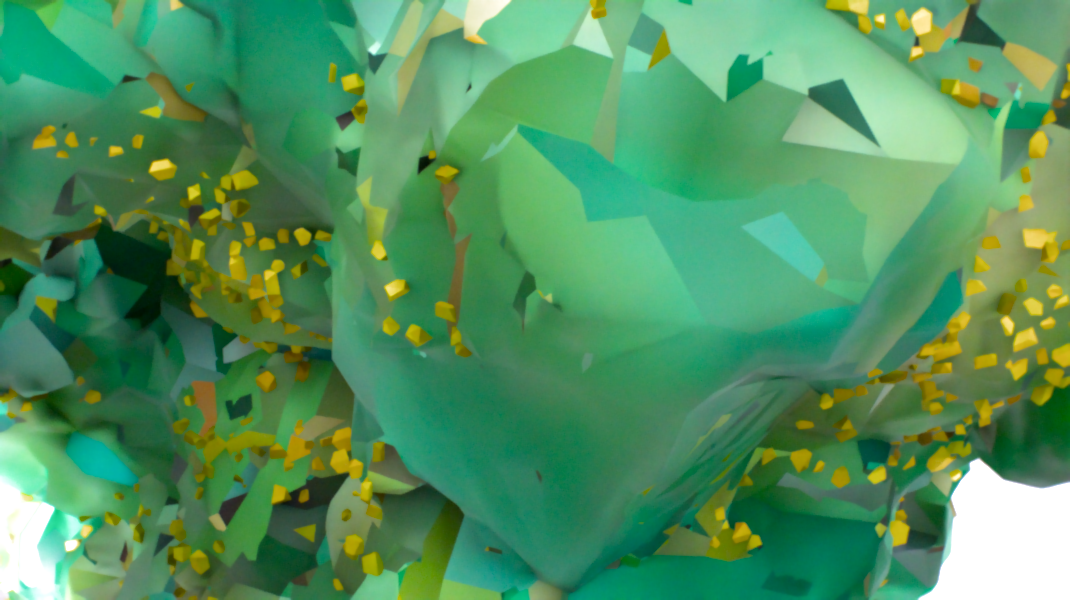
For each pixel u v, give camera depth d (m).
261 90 0.100
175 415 0.129
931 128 0.086
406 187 0.092
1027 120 0.094
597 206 0.088
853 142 0.086
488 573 0.105
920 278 0.091
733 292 0.087
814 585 0.106
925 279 0.091
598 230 0.088
